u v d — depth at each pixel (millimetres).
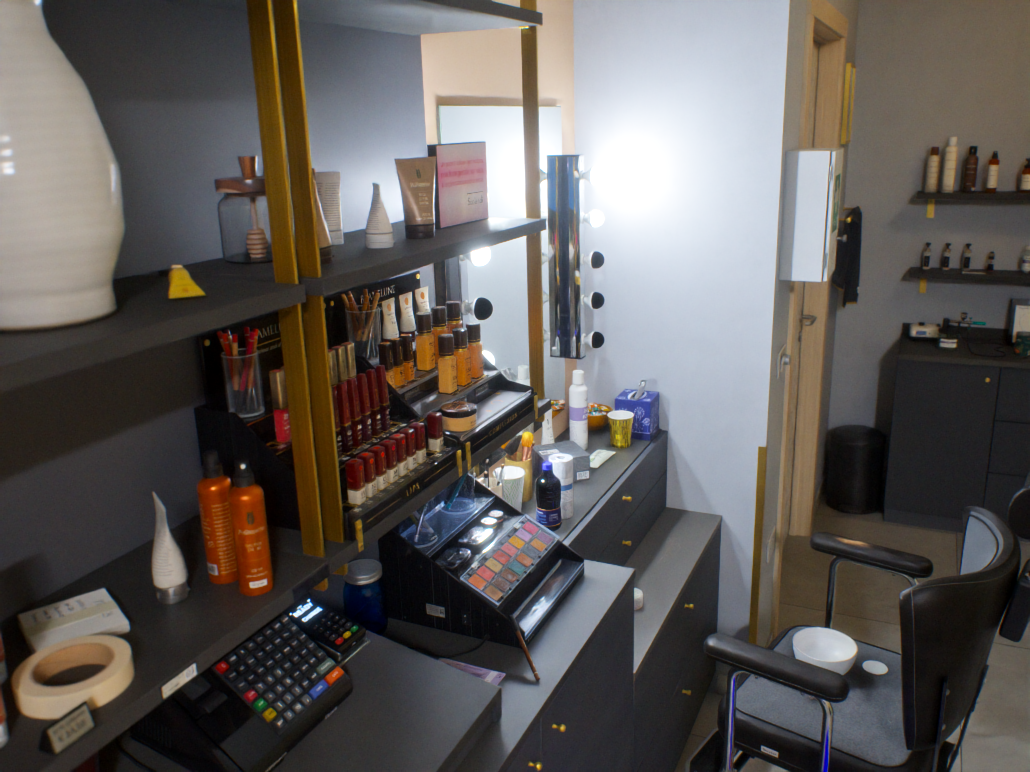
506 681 1556
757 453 2692
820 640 2253
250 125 1391
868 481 4208
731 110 2463
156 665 980
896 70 3979
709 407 2717
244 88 1372
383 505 1322
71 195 851
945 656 1751
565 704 1600
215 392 1348
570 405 2609
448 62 1960
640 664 2045
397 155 1774
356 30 1615
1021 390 3746
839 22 3252
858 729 1986
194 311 956
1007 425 3804
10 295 863
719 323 2635
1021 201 3913
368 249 1400
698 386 2714
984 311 4089
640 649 2097
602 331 2797
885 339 4299
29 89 825
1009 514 1723
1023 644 3188
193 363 1329
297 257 1158
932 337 4129
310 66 1509
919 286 4174
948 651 1748
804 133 2703
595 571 1926
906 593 1732
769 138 2441
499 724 1445
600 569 1934
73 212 856
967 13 3812
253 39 1042
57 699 890
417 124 1831
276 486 1292
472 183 1726
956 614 1723
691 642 2549
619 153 2625
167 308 977
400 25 1601
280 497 1295
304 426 1167
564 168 2572
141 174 1210
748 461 2711
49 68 844
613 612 1818
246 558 1105
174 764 1213
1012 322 3975
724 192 2529
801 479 3987
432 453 1516
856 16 3921
